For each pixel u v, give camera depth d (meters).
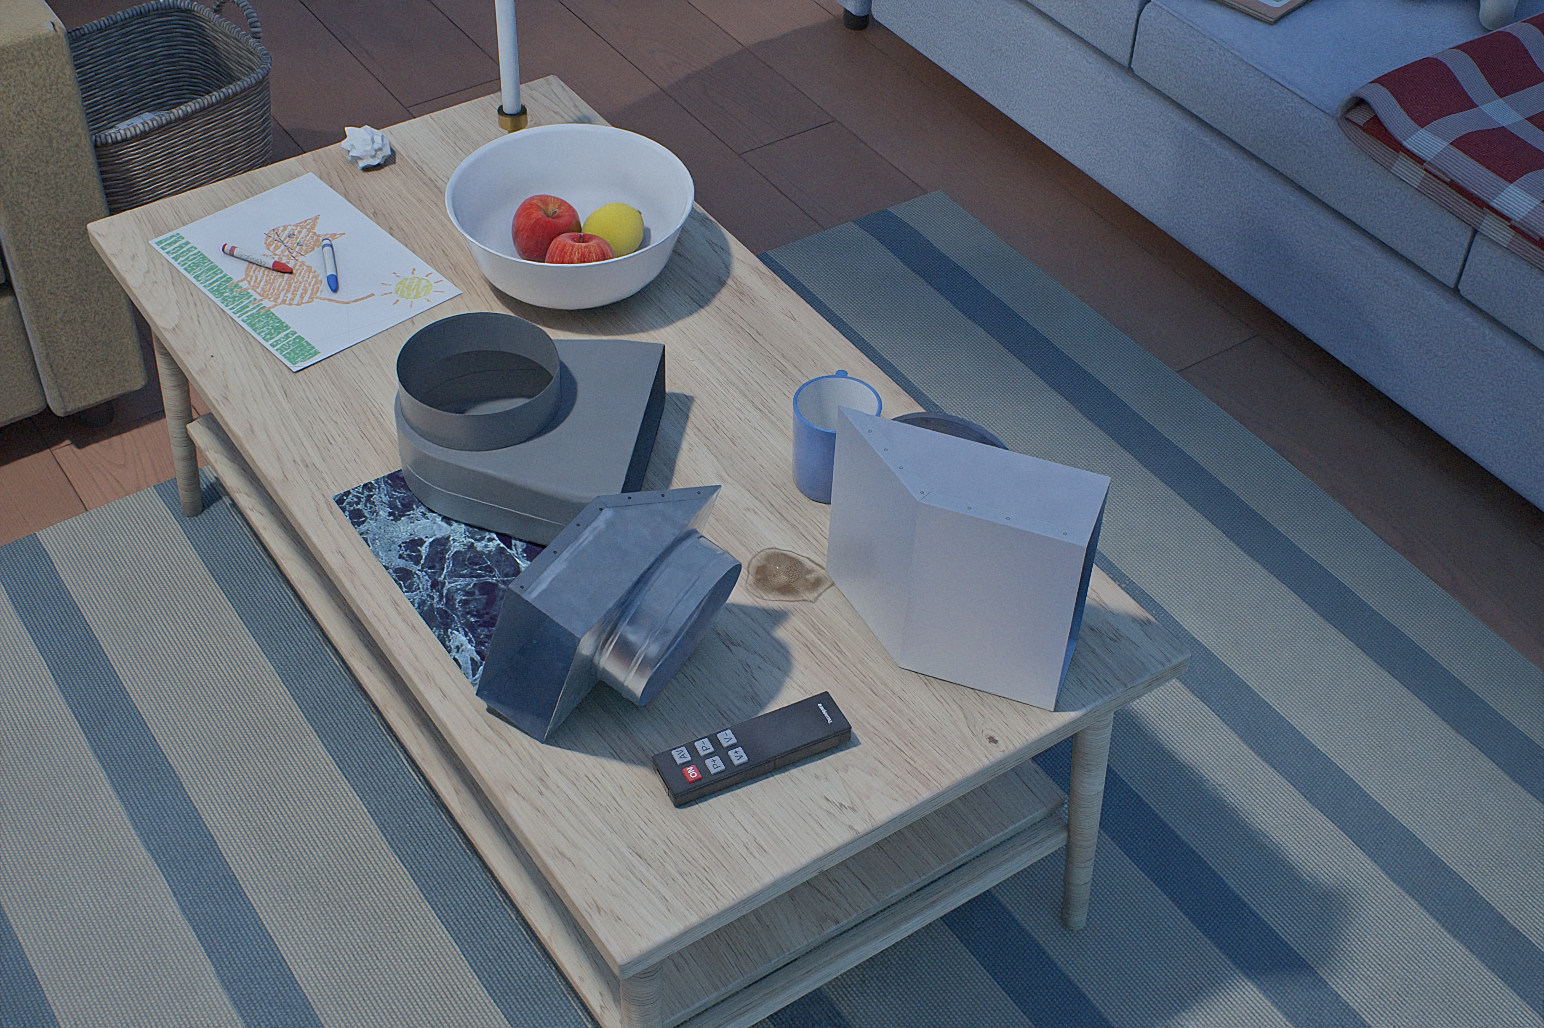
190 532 2.457
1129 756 2.242
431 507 1.863
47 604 2.362
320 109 3.166
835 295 2.844
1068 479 1.638
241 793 2.167
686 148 3.114
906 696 1.726
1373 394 2.728
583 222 2.187
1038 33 2.920
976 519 1.602
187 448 2.393
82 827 2.126
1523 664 2.367
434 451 1.815
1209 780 2.220
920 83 3.275
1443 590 2.454
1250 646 2.371
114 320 2.458
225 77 3.022
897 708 1.716
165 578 2.399
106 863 2.094
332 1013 1.972
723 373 2.036
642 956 1.533
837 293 2.848
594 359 1.917
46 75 2.212
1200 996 2.016
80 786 2.166
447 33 3.346
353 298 2.107
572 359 1.916
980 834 1.944
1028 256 2.935
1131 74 2.804
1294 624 2.400
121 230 2.184
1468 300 2.442
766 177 3.063
